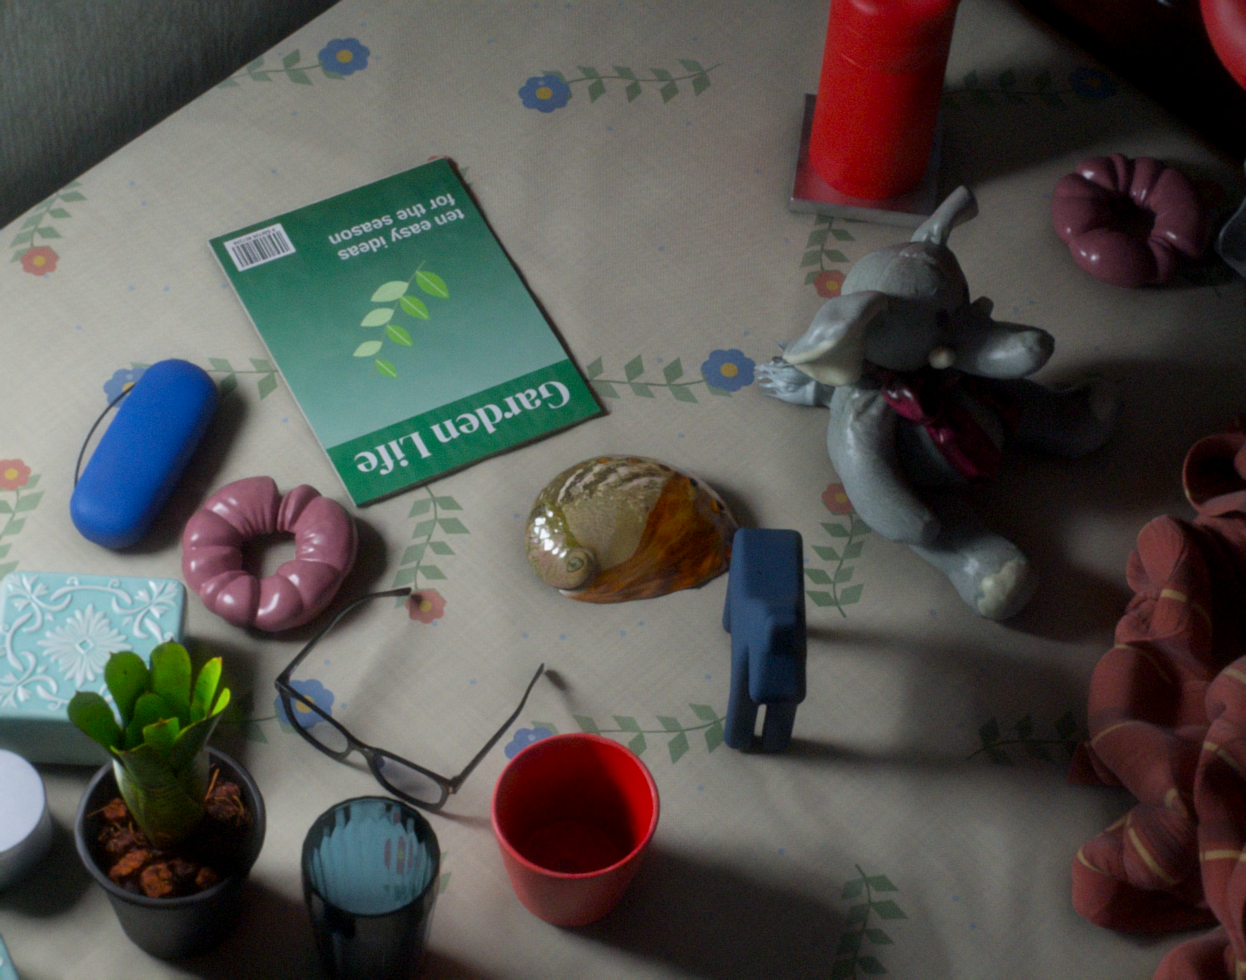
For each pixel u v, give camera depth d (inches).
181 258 98.49
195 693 79.65
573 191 100.67
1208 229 99.68
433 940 85.97
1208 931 87.30
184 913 82.31
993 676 91.49
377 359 96.37
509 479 94.44
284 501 92.33
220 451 94.53
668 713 90.23
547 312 97.99
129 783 79.74
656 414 96.06
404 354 96.53
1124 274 98.67
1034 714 90.87
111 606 88.19
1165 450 96.24
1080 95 104.01
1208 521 92.38
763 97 103.24
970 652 91.88
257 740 89.09
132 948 85.33
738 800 88.76
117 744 80.62
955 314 90.11
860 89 96.55
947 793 89.32
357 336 96.82
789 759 89.56
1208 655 89.98
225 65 108.01
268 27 108.49
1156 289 99.70
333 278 98.01
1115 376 97.72
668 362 97.17
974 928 87.05
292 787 88.36
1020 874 88.00
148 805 80.08
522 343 96.98
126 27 102.71
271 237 98.78
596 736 85.24
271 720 89.46
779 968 86.10
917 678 91.24
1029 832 88.72
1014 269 99.83
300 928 85.96
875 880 87.71
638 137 102.08
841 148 98.89
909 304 89.39
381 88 102.62
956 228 100.66
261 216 99.56
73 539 92.54
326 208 99.53
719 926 86.72
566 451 95.13
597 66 103.59
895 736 90.17
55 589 88.38
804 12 105.35
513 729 89.66
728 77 103.65
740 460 95.26
